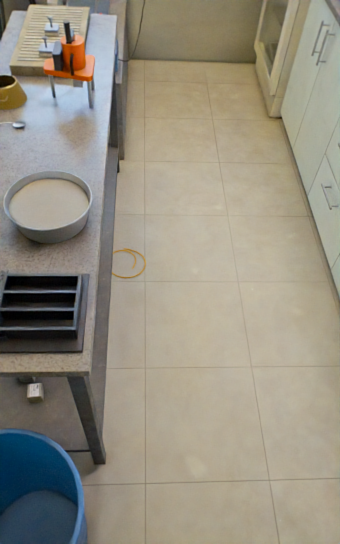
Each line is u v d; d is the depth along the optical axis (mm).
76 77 1450
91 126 1474
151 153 2738
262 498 1600
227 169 2684
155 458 1664
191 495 1595
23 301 1037
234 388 1846
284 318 2065
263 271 2226
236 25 3230
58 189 1207
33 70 1621
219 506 1578
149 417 1755
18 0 3049
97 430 1342
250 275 2206
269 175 2671
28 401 1587
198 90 3193
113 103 2255
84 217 1152
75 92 1590
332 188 2092
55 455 1203
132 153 2729
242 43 3336
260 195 2560
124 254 2246
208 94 3168
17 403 1581
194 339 1975
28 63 1616
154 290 2122
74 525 1510
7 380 1630
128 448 1681
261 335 2004
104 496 1578
